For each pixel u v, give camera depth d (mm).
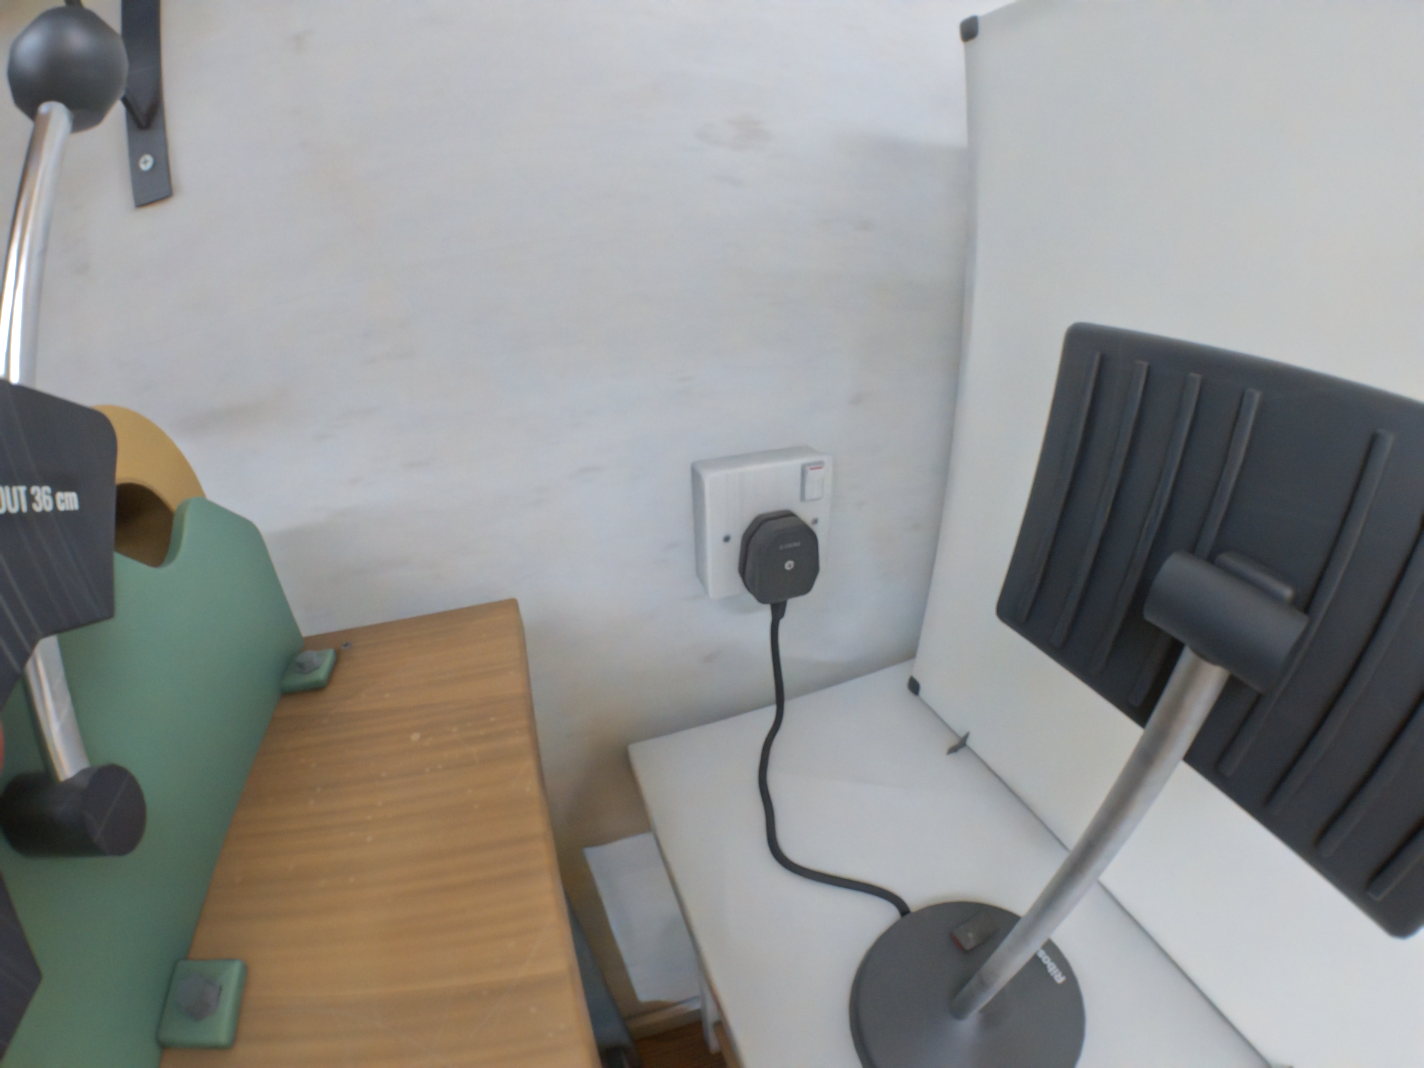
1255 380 81
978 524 313
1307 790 69
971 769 330
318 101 190
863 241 307
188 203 186
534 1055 101
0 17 94
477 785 185
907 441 379
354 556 290
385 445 272
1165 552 108
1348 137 81
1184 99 130
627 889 502
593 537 333
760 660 418
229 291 212
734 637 400
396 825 166
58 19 58
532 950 128
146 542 181
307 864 147
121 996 75
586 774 413
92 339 190
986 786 315
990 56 206
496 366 275
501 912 139
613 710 394
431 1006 110
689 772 355
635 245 271
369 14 178
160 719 134
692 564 363
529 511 314
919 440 382
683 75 238
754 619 399
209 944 113
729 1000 214
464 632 276
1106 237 188
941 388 370
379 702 226
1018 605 156
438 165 224
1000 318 262
